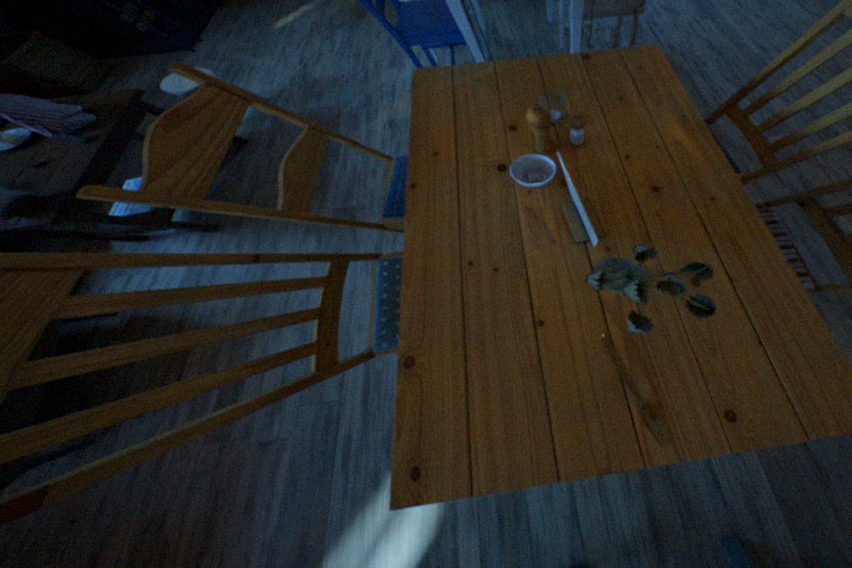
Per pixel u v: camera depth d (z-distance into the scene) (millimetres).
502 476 313
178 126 425
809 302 390
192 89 1265
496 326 385
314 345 531
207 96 469
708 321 382
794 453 850
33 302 286
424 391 352
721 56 1711
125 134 1045
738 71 1646
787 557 752
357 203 1288
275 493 834
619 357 357
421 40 1223
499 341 376
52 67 1550
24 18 1680
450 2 1009
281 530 797
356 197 1303
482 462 319
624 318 386
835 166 1325
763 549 760
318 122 1529
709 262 419
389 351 621
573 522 792
